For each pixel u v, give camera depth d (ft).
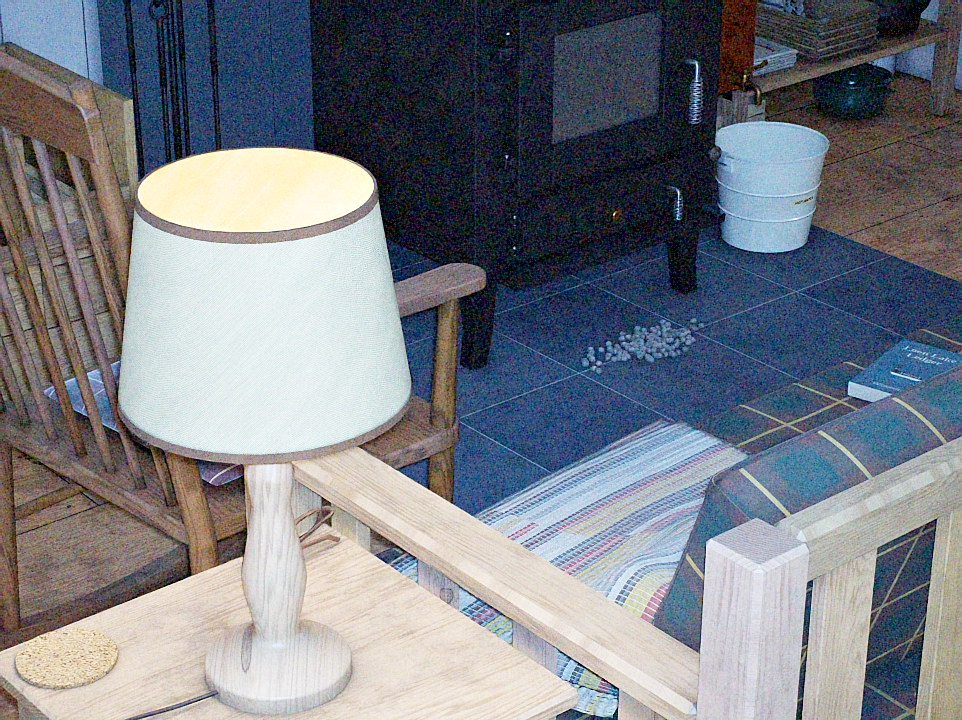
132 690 6.731
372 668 6.845
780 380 13.022
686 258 14.086
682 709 6.481
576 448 12.216
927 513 6.578
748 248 14.855
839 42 16.513
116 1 13.576
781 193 14.584
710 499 6.541
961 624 7.019
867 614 6.626
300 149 6.389
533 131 12.544
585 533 8.505
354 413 6.060
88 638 6.964
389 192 13.234
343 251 5.923
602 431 12.408
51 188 8.124
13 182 12.073
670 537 8.121
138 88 13.906
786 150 15.175
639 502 8.732
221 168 6.413
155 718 6.594
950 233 15.212
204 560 8.723
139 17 13.727
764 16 16.708
